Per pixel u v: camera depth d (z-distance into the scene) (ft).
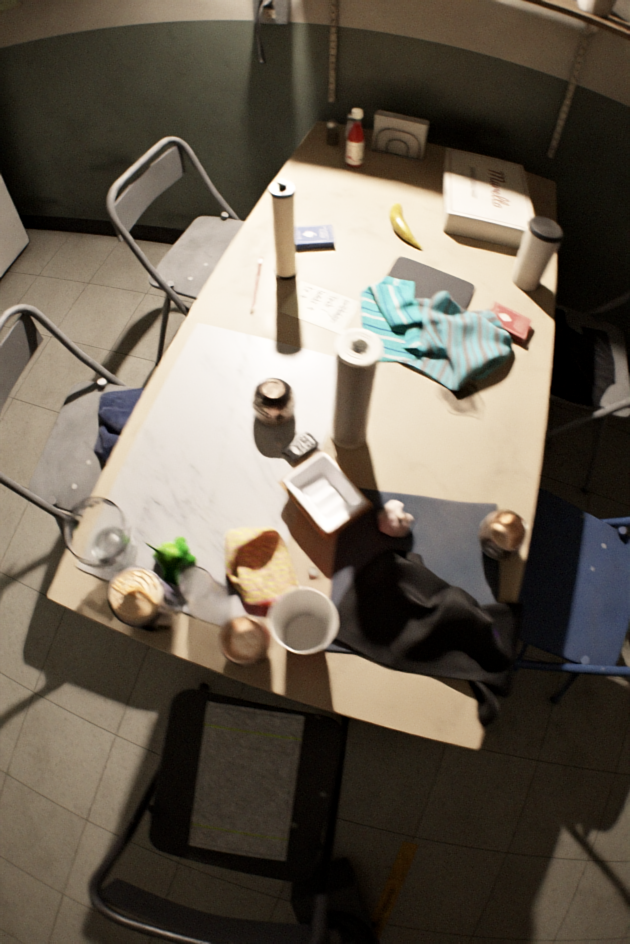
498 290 3.763
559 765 4.533
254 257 3.875
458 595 2.695
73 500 4.098
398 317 3.499
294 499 2.951
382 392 3.378
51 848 4.152
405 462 3.183
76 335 6.660
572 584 3.809
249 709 3.471
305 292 3.716
